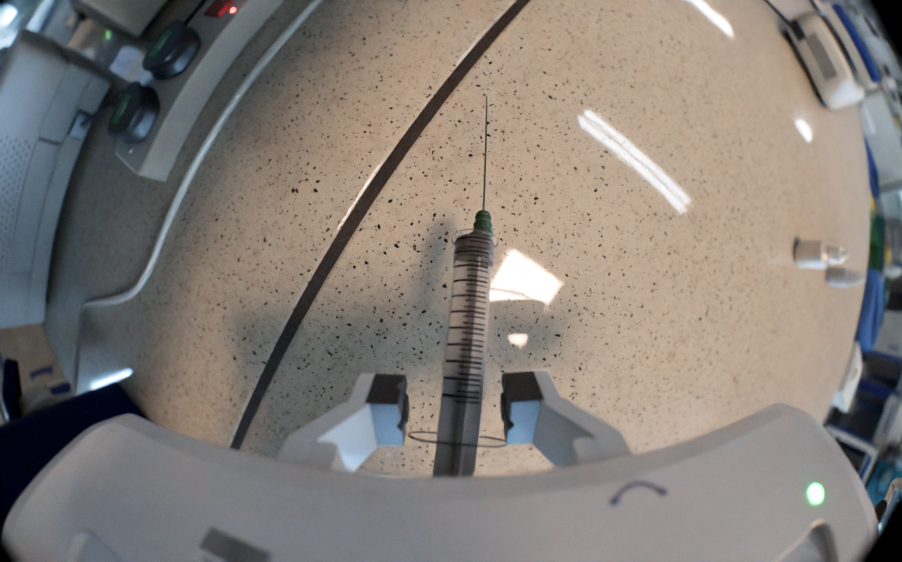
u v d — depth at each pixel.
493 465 0.185
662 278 0.178
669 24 0.167
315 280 0.183
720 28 0.163
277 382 0.186
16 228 0.111
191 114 0.171
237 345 0.186
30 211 0.128
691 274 0.177
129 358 0.191
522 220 0.178
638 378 0.181
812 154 0.164
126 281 0.187
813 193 0.167
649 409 0.182
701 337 0.178
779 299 0.175
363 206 0.181
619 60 0.171
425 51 0.175
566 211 0.178
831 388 0.175
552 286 0.180
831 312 0.172
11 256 0.110
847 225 0.165
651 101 0.172
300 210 0.181
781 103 0.164
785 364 0.177
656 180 0.175
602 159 0.175
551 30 0.172
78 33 0.177
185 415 0.191
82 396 0.140
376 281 0.182
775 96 0.164
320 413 0.186
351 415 0.077
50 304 0.195
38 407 0.089
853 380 0.449
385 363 0.184
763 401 0.179
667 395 0.181
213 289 0.185
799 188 0.168
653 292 0.178
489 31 0.173
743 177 0.172
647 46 0.169
